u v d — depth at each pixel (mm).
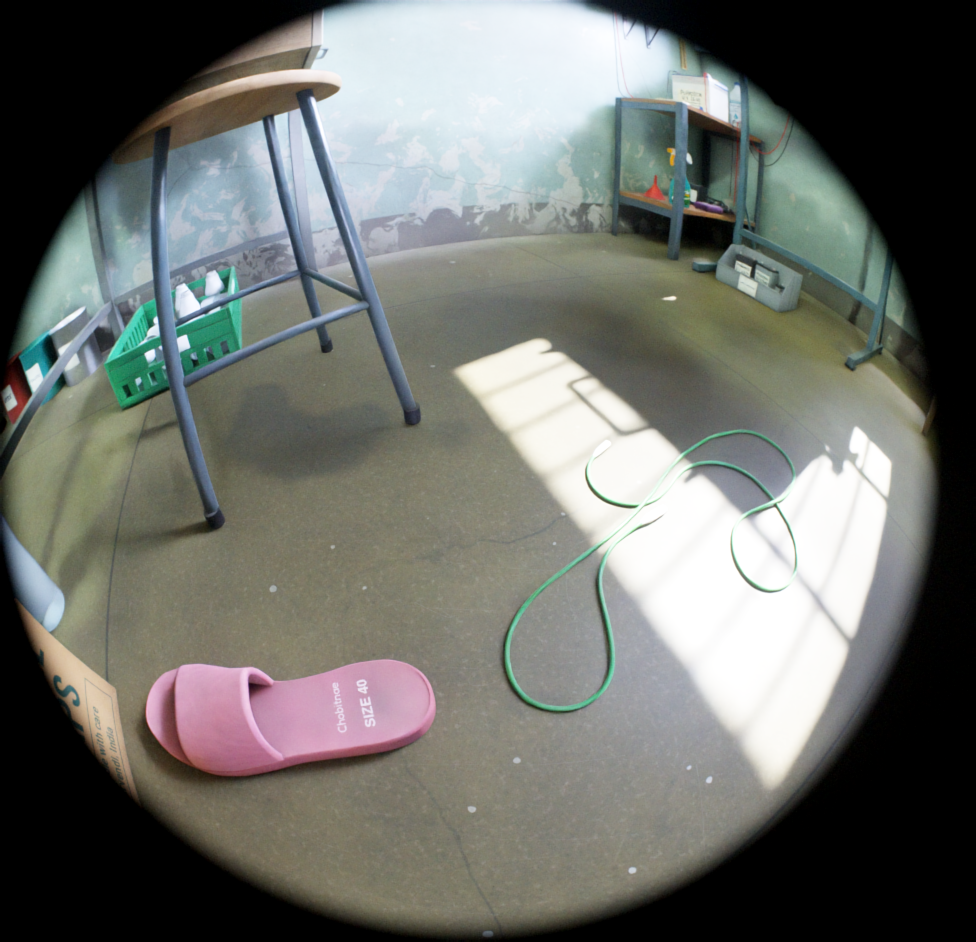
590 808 238
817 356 790
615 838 213
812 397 645
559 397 627
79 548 413
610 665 330
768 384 670
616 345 752
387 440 564
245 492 499
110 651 312
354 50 751
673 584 389
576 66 987
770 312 979
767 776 218
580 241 1370
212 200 899
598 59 976
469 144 1114
